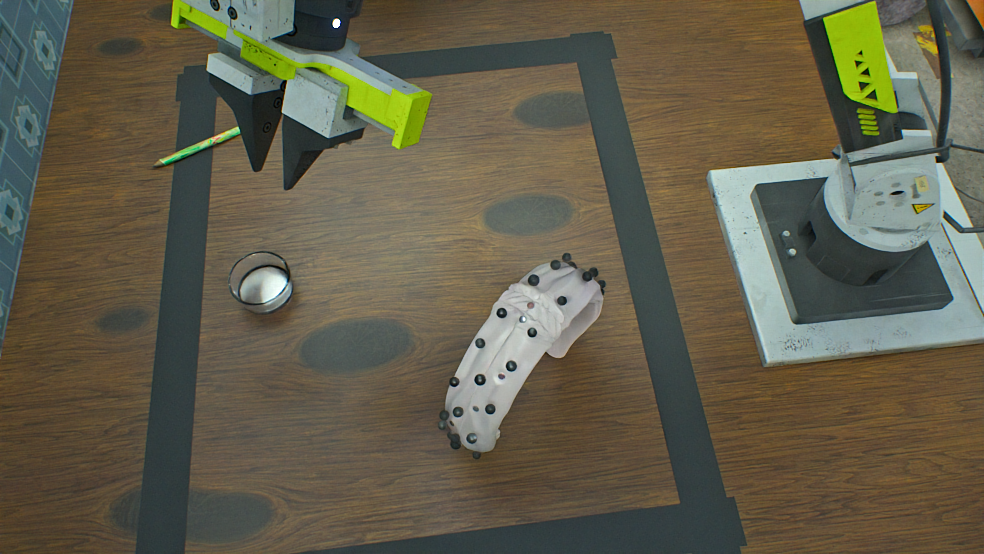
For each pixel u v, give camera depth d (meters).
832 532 0.588
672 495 0.601
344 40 0.455
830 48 0.441
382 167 0.752
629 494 0.602
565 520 0.592
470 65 0.815
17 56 0.733
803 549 0.582
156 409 0.634
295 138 0.467
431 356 0.657
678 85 0.802
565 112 0.785
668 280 0.692
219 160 0.756
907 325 0.655
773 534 0.587
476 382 0.494
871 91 0.469
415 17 0.849
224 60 0.469
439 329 0.669
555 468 0.611
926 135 0.506
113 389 0.643
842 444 0.620
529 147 0.763
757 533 0.587
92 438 0.623
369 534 0.587
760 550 0.582
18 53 0.735
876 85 0.462
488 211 0.727
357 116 0.454
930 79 1.739
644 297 0.684
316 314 0.676
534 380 0.647
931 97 1.713
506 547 0.582
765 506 0.597
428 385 0.645
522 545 0.583
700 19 0.848
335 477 0.608
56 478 0.607
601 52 0.824
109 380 0.646
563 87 0.801
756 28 0.841
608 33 0.838
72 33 0.838
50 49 0.799
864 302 0.649
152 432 0.625
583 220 0.723
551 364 0.654
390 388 0.643
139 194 0.737
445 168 0.751
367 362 0.654
